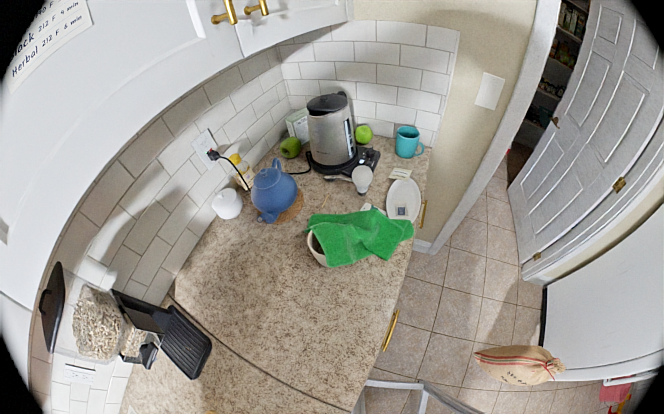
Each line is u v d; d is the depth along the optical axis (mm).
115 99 103
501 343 956
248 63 550
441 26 393
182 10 119
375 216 542
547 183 1036
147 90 133
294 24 284
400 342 1099
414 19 409
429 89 569
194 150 496
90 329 138
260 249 562
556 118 882
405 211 582
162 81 144
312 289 486
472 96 523
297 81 732
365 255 524
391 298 456
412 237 543
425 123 678
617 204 398
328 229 466
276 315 452
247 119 651
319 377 361
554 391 564
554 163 957
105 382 199
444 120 641
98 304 175
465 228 1509
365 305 453
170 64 143
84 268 228
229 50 203
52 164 58
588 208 610
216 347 401
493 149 614
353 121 804
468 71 466
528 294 1101
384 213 570
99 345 144
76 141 78
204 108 477
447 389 862
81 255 222
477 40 376
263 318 449
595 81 415
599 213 529
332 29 513
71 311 171
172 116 394
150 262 425
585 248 641
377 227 536
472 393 803
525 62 336
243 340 415
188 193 517
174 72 152
